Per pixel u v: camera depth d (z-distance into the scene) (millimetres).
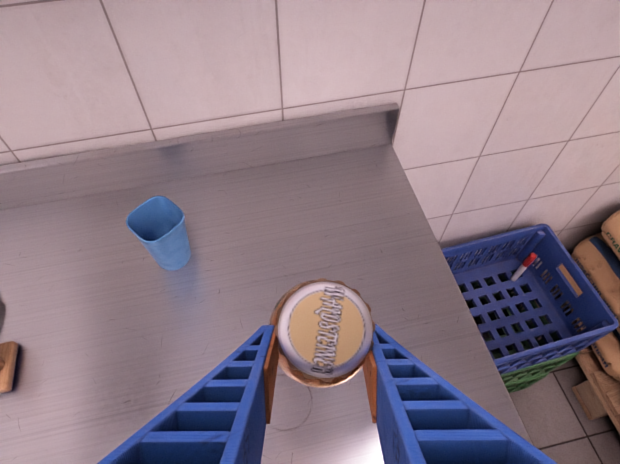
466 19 616
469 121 792
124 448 73
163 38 543
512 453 73
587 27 675
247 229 670
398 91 697
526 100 780
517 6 617
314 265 633
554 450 1301
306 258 640
